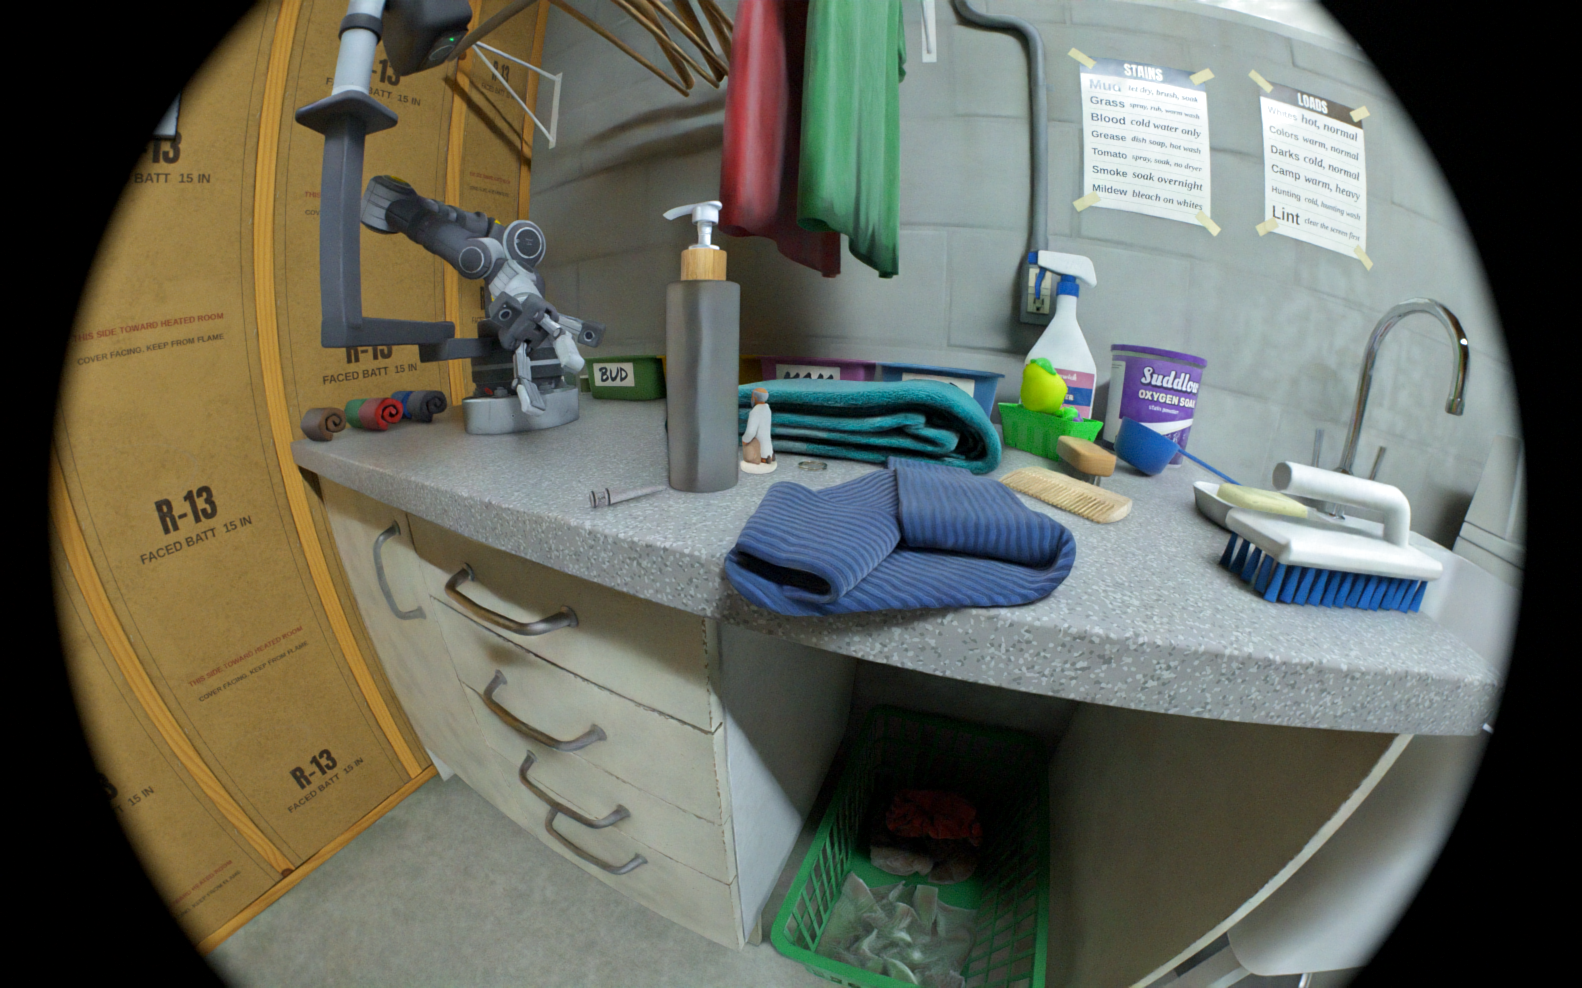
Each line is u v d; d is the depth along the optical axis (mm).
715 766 346
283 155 387
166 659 344
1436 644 105
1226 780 291
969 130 565
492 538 299
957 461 381
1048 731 841
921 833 751
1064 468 411
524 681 434
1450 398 215
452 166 699
